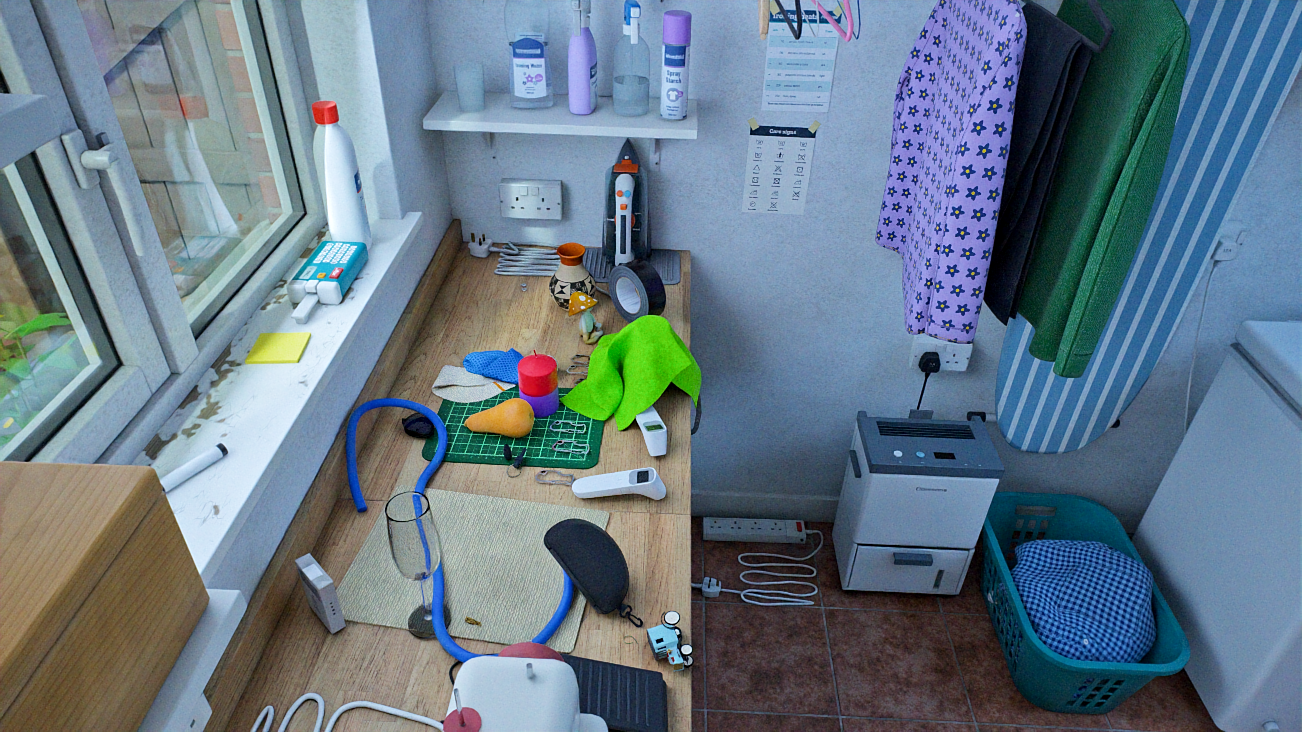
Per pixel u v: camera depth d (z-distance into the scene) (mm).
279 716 1021
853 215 1982
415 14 1677
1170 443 2342
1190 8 1610
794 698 2061
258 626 1077
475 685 739
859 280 2082
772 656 2158
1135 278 1955
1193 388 2231
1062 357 1462
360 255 1462
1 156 365
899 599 2319
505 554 1236
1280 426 1817
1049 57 1364
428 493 1336
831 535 2509
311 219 1569
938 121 1546
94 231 989
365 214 1504
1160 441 2339
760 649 2175
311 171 1549
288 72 1441
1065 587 2012
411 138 1684
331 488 1298
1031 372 2123
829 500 2498
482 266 1957
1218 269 2027
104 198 1005
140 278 1074
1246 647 1892
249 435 1107
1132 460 2382
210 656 556
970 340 1485
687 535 1280
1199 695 2047
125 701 490
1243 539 1917
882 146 1883
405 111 1640
